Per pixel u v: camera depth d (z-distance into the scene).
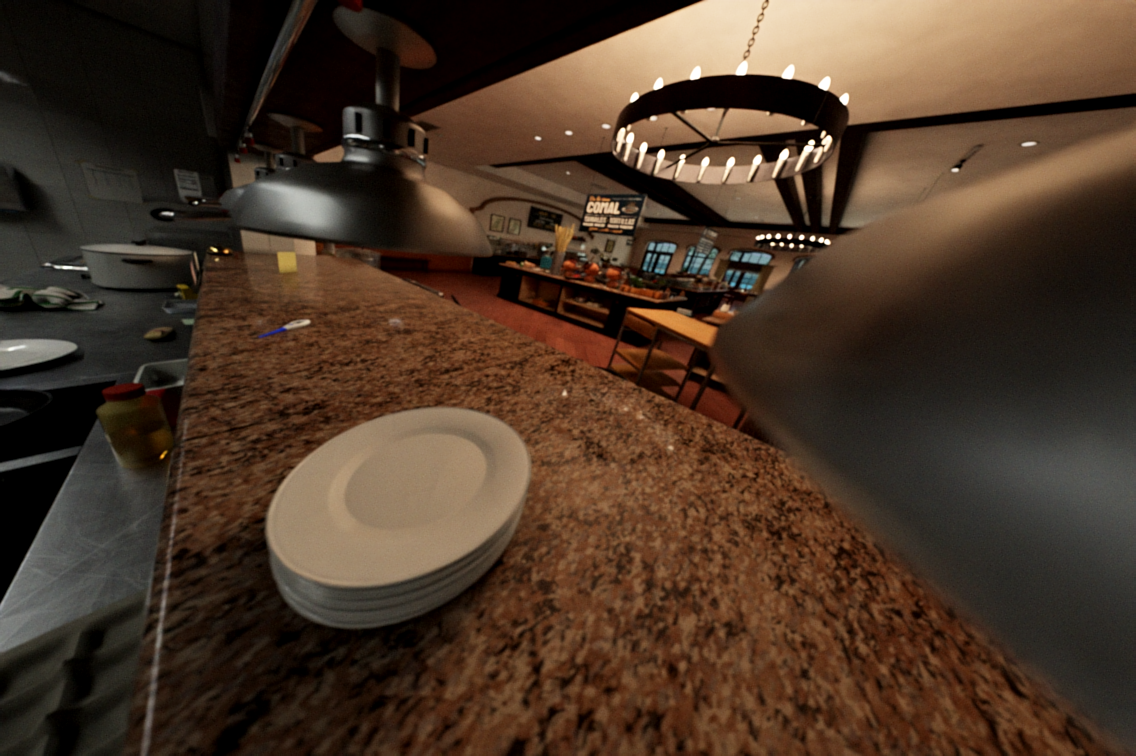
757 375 0.069
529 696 0.178
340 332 0.683
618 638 0.211
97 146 1.947
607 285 4.239
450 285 6.466
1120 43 1.639
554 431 0.437
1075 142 3.156
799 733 0.179
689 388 2.903
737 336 0.093
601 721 0.173
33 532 0.399
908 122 2.923
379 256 2.201
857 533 0.335
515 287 5.578
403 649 0.190
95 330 0.949
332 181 0.314
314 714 0.160
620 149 2.152
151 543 0.406
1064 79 1.937
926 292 0.051
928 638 0.241
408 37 0.340
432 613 0.210
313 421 0.382
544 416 0.471
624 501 0.330
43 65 1.728
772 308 0.089
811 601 0.255
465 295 5.663
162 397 0.605
